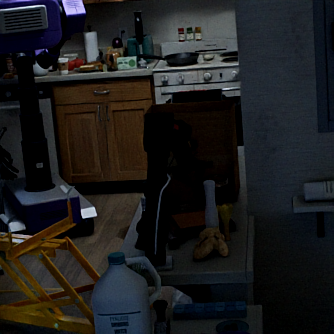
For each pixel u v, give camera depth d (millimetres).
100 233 5869
